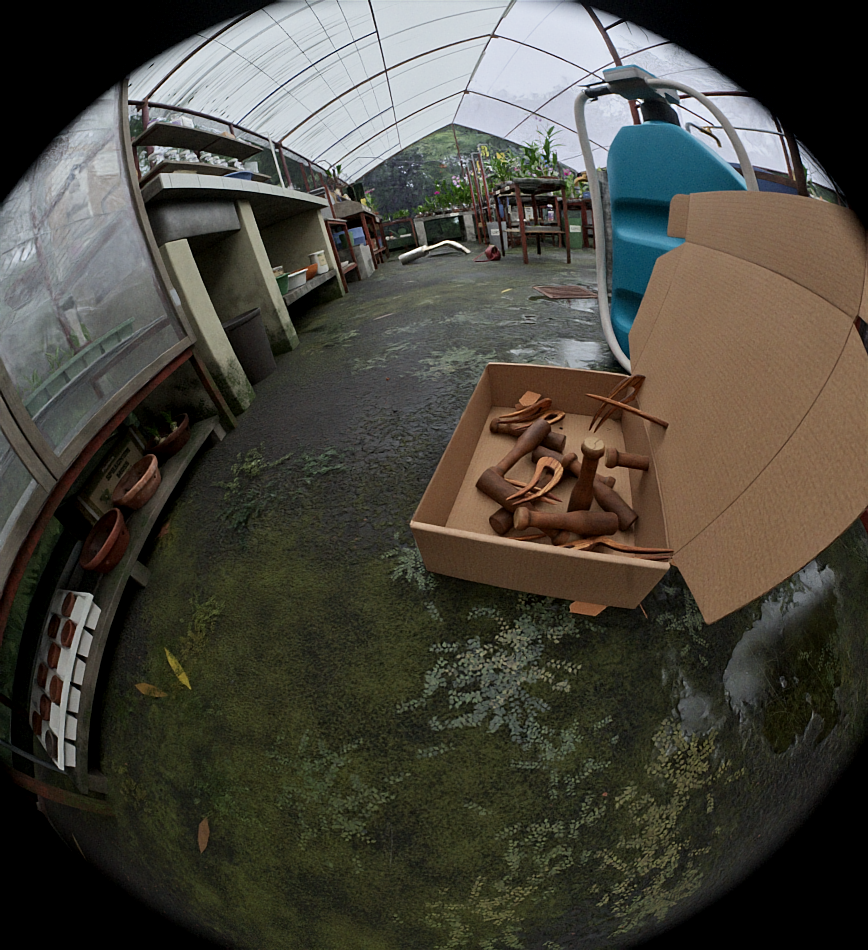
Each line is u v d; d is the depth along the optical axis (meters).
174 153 0.501
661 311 0.353
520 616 0.341
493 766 0.228
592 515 0.357
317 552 0.462
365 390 0.806
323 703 0.302
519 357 0.786
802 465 0.095
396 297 1.646
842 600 0.148
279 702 0.305
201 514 0.588
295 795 0.216
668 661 0.251
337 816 0.199
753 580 0.119
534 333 0.900
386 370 0.873
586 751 0.215
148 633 0.388
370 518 0.491
